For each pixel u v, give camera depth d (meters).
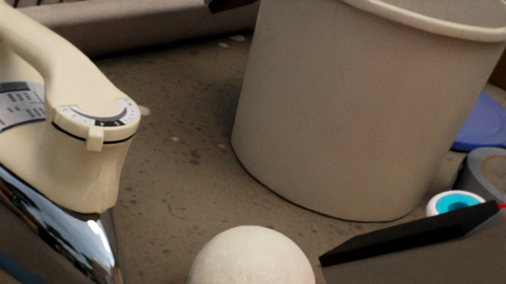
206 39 0.797
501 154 0.619
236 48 0.784
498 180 0.628
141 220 0.482
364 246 0.120
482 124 0.759
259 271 0.377
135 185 0.515
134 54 0.702
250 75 0.559
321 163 0.526
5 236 0.399
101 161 0.371
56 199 0.382
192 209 0.509
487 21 0.579
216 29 0.780
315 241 0.515
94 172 0.374
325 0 0.479
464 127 0.739
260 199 0.543
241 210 0.524
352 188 0.532
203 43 0.772
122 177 0.519
